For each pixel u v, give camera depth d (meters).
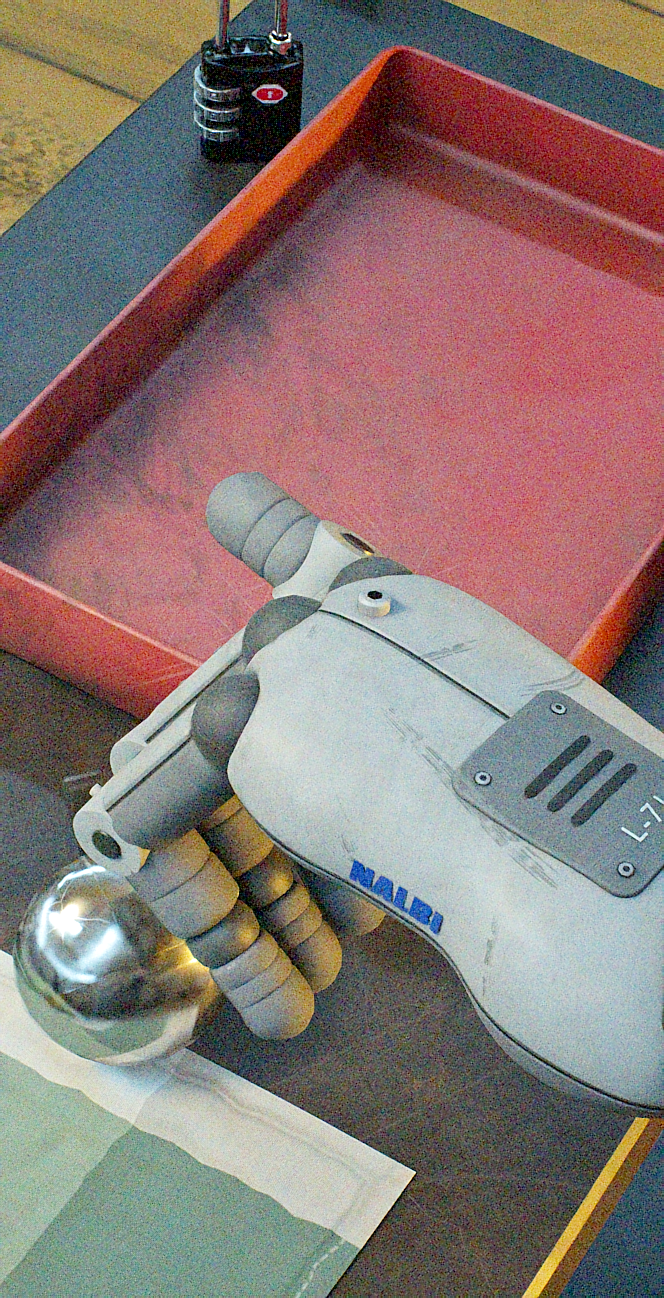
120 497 0.776
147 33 2.318
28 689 0.736
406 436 0.798
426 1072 0.669
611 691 0.748
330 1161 0.651
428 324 0.828
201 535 0.769
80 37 2.310
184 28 2.325
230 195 0.865
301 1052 0.670
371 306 0.831
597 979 0.495
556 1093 0.667
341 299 0.832
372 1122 0.659
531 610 0.759
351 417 0.801
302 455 0.791
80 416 0.780
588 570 0.769
